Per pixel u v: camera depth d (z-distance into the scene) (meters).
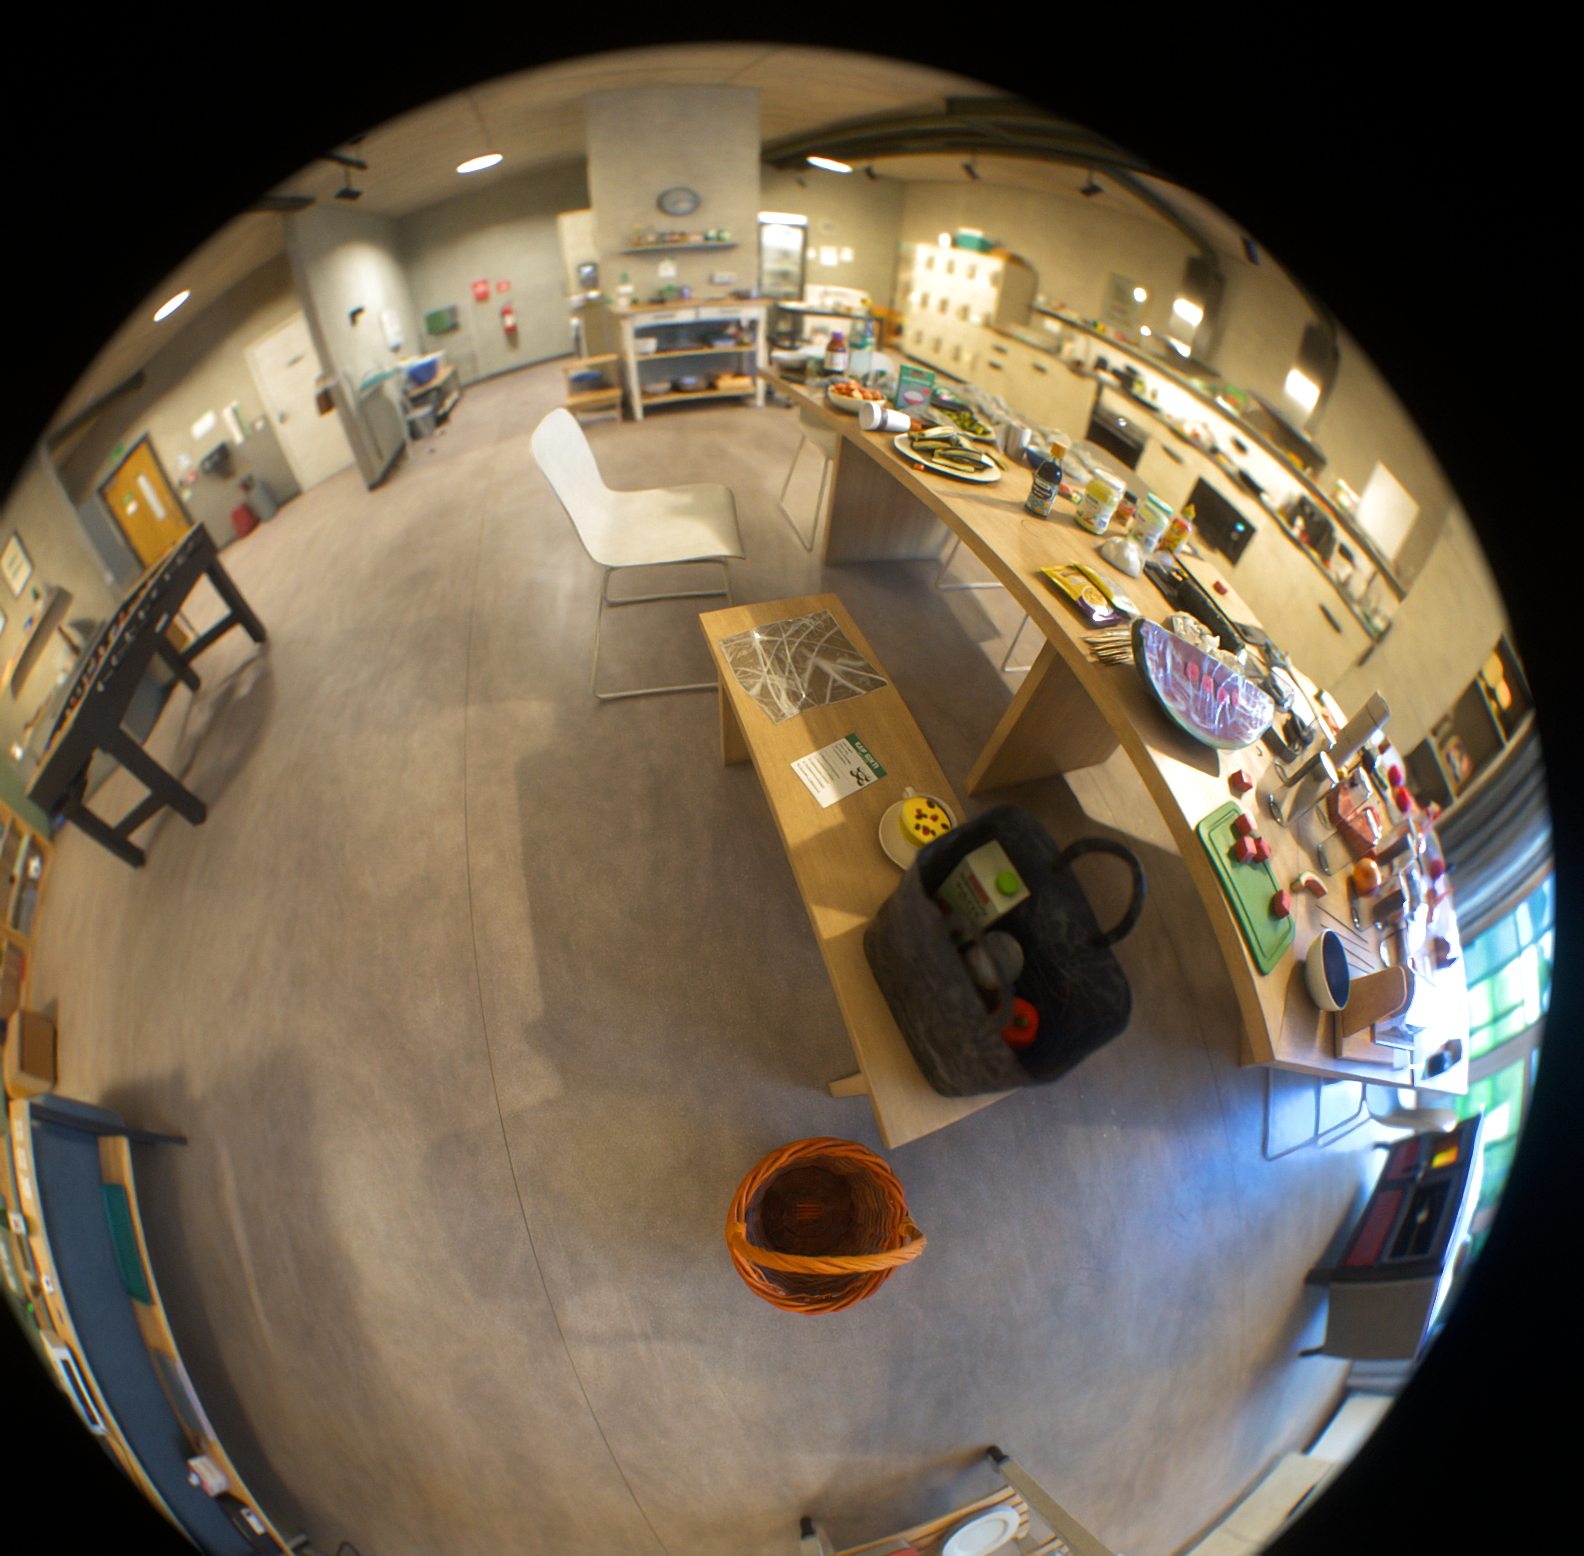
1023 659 1.666
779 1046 1.180
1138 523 0.777
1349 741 0.455
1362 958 0.442
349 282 1.078
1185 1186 0.972
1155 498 0.702
